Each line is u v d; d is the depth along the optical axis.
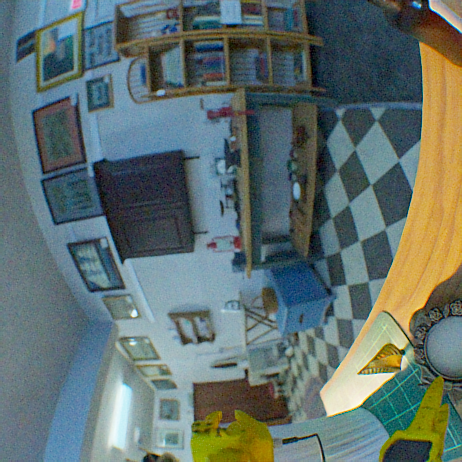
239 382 3.957
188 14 1.226
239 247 2.123
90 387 1.769
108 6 1.018
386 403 0.236
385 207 1.084
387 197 1.053
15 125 1.360
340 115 1.351
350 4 0.725
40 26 0.877
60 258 2.201
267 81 1.453
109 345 2.470
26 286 1.609
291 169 1.884
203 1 1.167
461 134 0.124
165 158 1.652
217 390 3.793
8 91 1.126
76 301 2.549
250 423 0.135
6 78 1.023
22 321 1.416
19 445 0.581
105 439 1.725
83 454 1.011
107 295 2.549
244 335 2.481
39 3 0.698
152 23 1.222
